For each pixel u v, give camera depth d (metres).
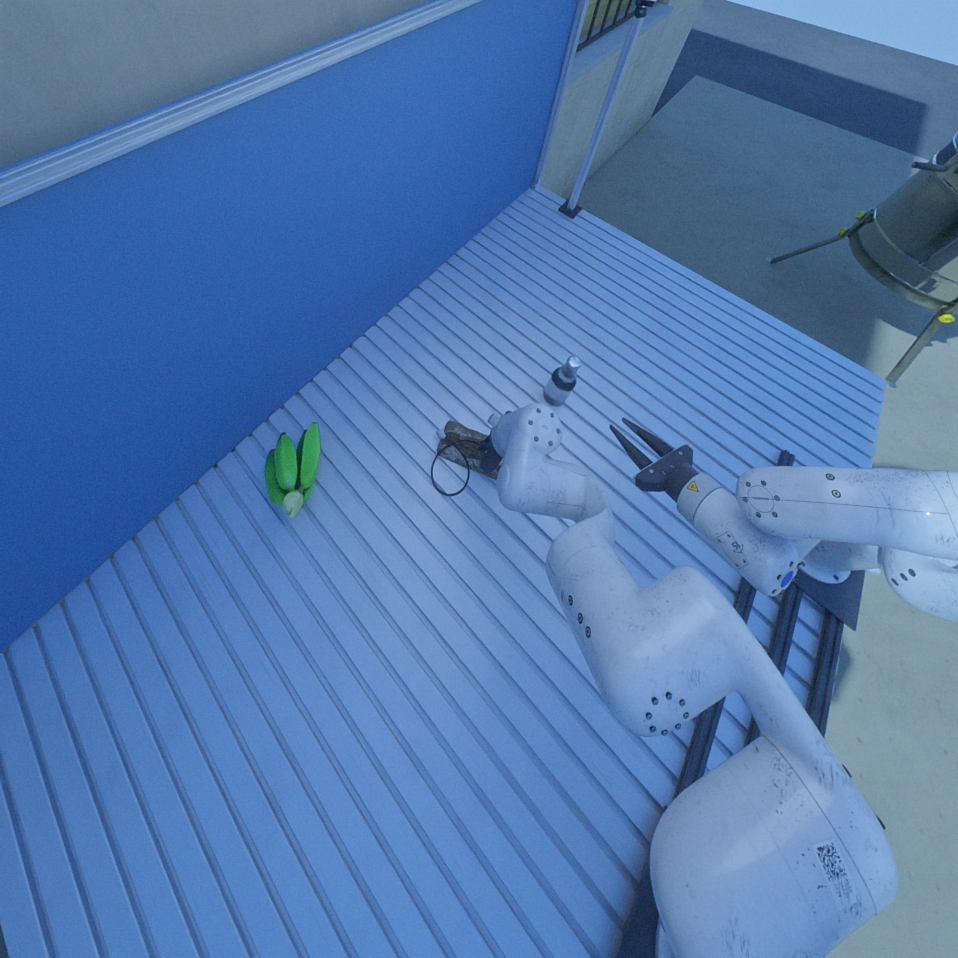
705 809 0.327
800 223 2.692
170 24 0.603
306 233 0.750
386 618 0.765
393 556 0.815
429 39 0.732
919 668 1.364
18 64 0.508
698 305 1.220
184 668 0.707
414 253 1.108
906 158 3.192
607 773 0.649
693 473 0.669
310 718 0.683
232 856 0.589
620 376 1.070
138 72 0.604
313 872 0.590
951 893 1.090
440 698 0.695
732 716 0.696
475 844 0.610
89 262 0.492
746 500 0.551
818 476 0.514
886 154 3.217
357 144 0.731
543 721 0.690
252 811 0.615
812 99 4.105
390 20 0.639
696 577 0.411
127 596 0.767
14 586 0.659
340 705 0.694
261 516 0.850
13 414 0.516
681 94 3.700
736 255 2.496
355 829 0.608
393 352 1.092
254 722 0.671
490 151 1.137
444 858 0.594
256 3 0.676
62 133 0.575
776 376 1.085
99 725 0.663
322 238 0.790
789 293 2.328
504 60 0.953
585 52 1.842
